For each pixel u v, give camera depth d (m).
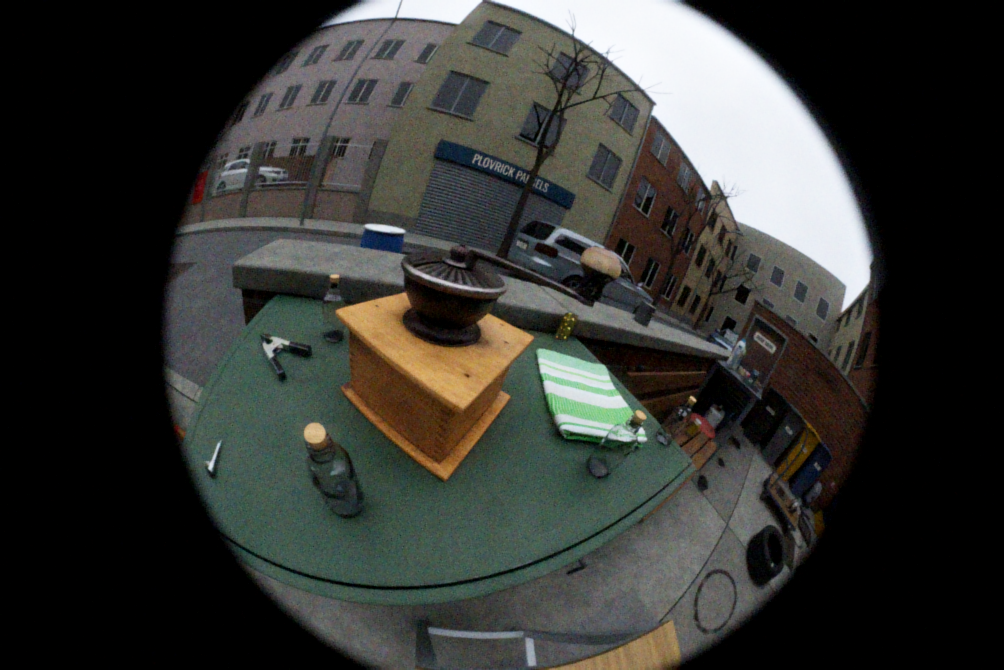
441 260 0.216
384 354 0.171
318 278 0.344
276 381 0.179
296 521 0.082
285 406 0.165
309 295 0.348
